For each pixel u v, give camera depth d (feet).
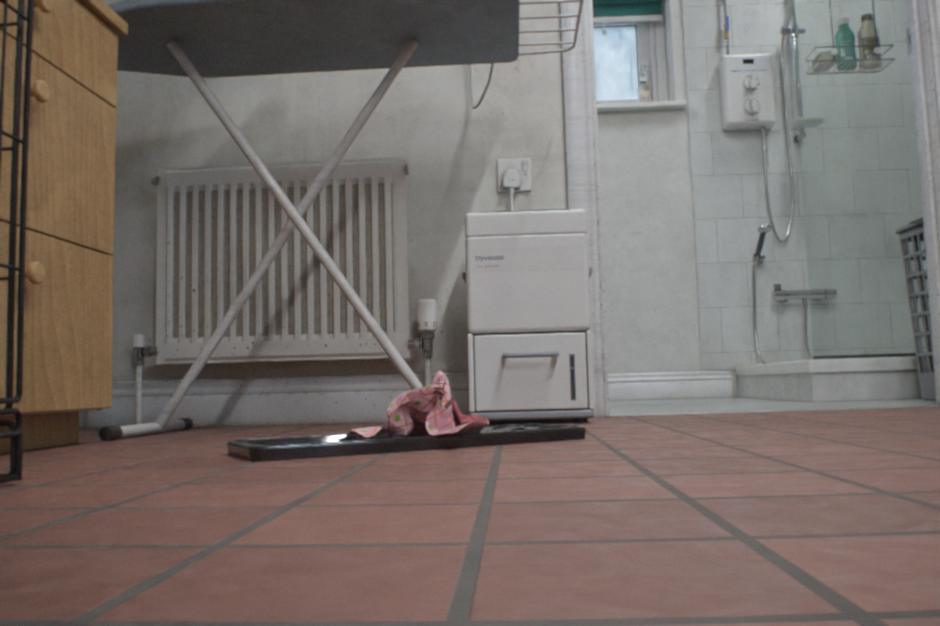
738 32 11.749
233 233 6.449
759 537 1.448
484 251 5.680
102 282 4.605
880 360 8.411
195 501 2.116
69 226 4.266
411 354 6.541
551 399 5.570
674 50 11.806
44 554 1.444
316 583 1.199
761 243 10.998
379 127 6.708
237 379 6.575
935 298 6.498
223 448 4.029
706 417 5.900
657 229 11.607
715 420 5.452
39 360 3.954
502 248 5.676
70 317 4.252
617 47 12.476
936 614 0.944
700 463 2.742
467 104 6.683
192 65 5.519
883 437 3.575
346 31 5.494
